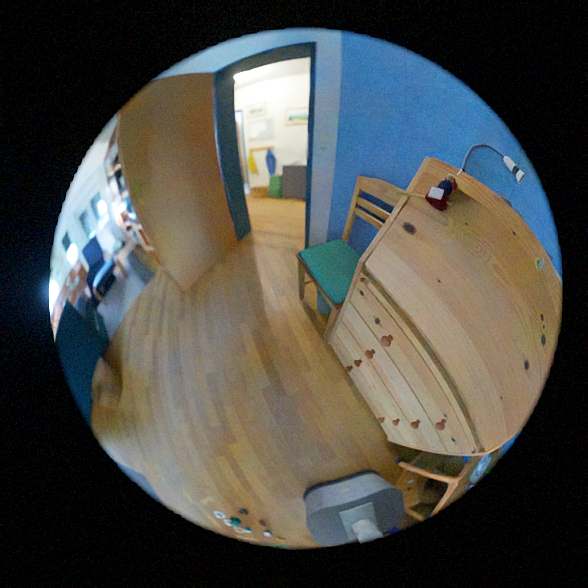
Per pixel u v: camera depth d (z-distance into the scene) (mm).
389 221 357
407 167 453
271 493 324
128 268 1465
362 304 501
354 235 1000
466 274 212
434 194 222
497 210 119
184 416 575
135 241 1647
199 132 596
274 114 1524
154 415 488
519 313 91
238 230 1620
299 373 862
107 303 991
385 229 369
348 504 173
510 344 102
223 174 1079
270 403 736
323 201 1099
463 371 194
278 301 1193
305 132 1747
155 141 343
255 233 1819
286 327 1058
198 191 936
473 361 179
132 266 1490
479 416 110
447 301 250
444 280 256
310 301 1201
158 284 1268
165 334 929
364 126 490
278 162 2297
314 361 913
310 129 679
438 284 268
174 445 396
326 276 742
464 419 150
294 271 1401
